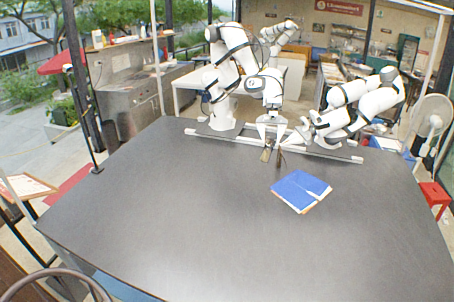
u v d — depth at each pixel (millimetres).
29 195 915
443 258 667
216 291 670
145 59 3582
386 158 1313
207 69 3424
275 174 1195
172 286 680
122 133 2944
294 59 4278
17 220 985
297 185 1104
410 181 1105
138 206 993
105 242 814
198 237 859
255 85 984
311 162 1285
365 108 932
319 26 7265
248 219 938
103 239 825
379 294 606
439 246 719
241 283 694
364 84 1058
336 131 1030
